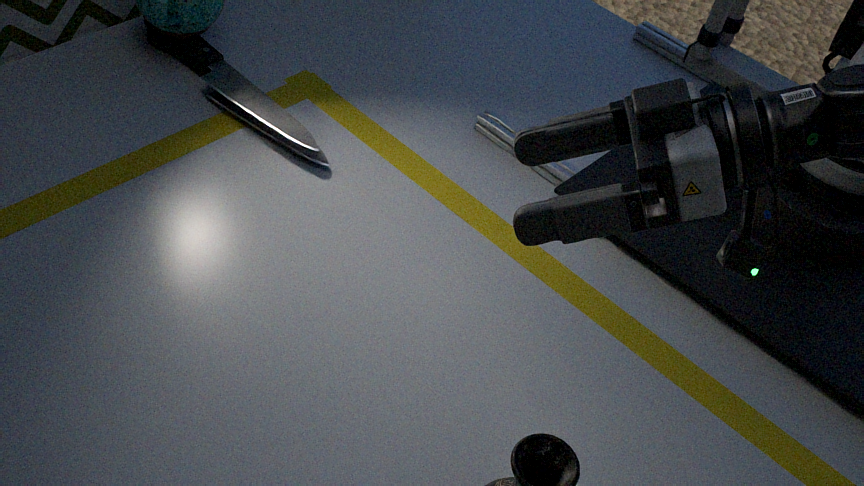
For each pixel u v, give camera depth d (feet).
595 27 4.027
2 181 2.918
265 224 2.942
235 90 3.260
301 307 2.727
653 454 2.535
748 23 9.188
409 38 3.779
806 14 9.463
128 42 3.505
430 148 3.313
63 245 2.770
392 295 2.806
